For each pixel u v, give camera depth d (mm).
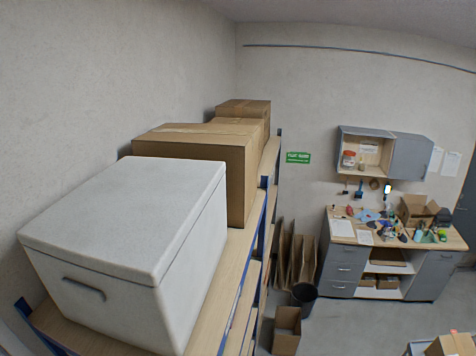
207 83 1656
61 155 607
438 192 2296
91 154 724
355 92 2152
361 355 1879
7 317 419
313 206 2753
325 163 2517
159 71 1053
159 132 896
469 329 1789
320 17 1741
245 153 747
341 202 2649
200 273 540
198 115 1569
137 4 807
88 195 525
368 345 1962
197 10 1330
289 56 2171
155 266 338
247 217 898
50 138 562
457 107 1900
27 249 396
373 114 2188
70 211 462
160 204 493
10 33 382
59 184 608
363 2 1158
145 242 385
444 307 2157
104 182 586
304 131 2436
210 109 1775
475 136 1939
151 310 365
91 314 437
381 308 2338
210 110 1778
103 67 716
